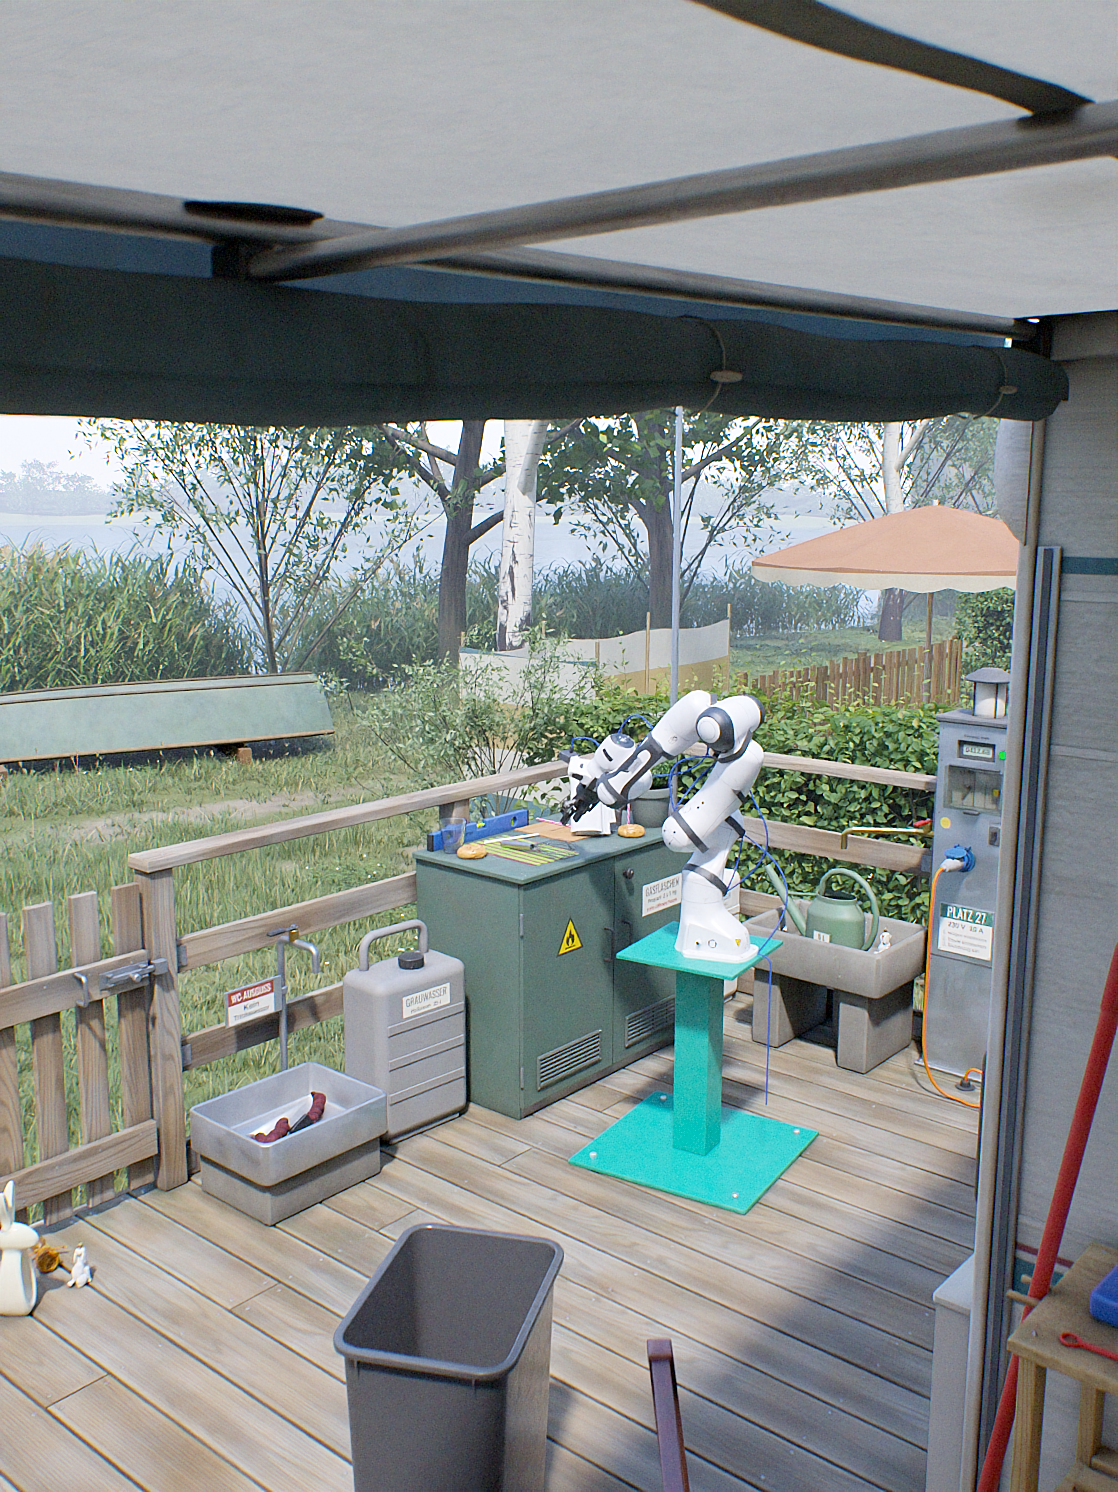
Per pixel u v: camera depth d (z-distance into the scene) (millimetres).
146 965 3445
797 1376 2852
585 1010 4168
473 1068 4109
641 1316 3057
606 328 1022
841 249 978
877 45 419
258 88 495
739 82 480
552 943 4008
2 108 539
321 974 6747
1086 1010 1855
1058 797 1841
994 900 4186
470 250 716
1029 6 391
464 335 904
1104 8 397
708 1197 3552
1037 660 1824
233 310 770
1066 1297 1739
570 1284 3180
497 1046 4029
